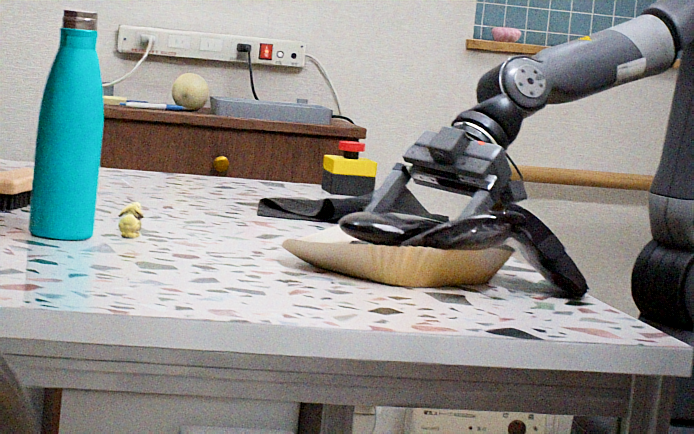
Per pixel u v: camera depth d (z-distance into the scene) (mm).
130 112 3324
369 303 1686
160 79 3570
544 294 1847
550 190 3747
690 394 2161
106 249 1874
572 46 2076
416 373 1562
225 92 3597
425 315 1646
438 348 1554
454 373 1569
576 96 2070
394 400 1561
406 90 3670
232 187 2628
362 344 1542
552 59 2050
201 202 2395
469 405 1573
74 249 1851
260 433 3580
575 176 3680
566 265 1831
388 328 1559
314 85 3632
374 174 2673
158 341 1511
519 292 1845
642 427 1605
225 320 1523
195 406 3618
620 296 3796
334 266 1859
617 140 3769
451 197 3706
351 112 3651
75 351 1509
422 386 1574
